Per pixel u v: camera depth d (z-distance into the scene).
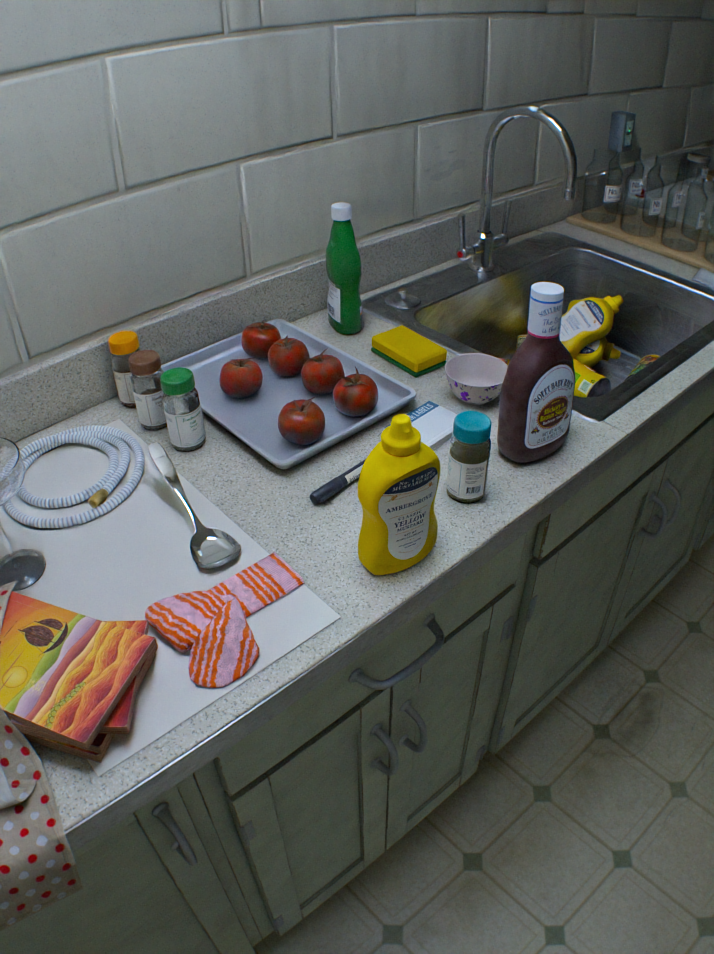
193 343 1.182
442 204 1.440
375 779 1.093
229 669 0.707
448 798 1.519
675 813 1.446
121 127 0.930
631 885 1.330
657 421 1.075
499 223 1.567
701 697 1.677
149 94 0.930
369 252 1.349
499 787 1.533
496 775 1.556
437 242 1.462
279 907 1.114
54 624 0.703
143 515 0.904
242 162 1.094
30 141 0.855
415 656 0.964
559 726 1.646
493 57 1.323
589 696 1.706
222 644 0.716
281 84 1.060
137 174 0.984
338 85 1.130
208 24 0.928
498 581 1.031
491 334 1.517
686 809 1.450
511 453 0.949
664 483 1.381
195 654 0.710
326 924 1.308
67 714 0.619
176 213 1.059
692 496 1.626
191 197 1.062
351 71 1.131
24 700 0.630
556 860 1.389
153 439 1.035
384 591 0.798
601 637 1.611
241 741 0.773
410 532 0.790
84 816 0.595
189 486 0.947
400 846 1.436
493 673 1.212
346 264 1.172
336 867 1.214
